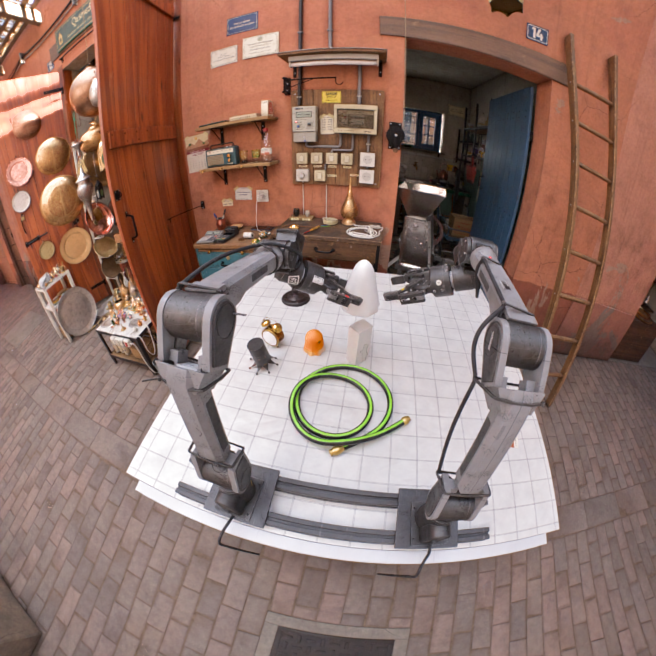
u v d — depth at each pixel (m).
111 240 2.320
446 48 0.799
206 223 1.816
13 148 0.855
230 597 0.690
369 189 1.471
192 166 1.527
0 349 1.726
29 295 2.846
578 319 1.579
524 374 0.298
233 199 1.663
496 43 0.630
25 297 2.808
